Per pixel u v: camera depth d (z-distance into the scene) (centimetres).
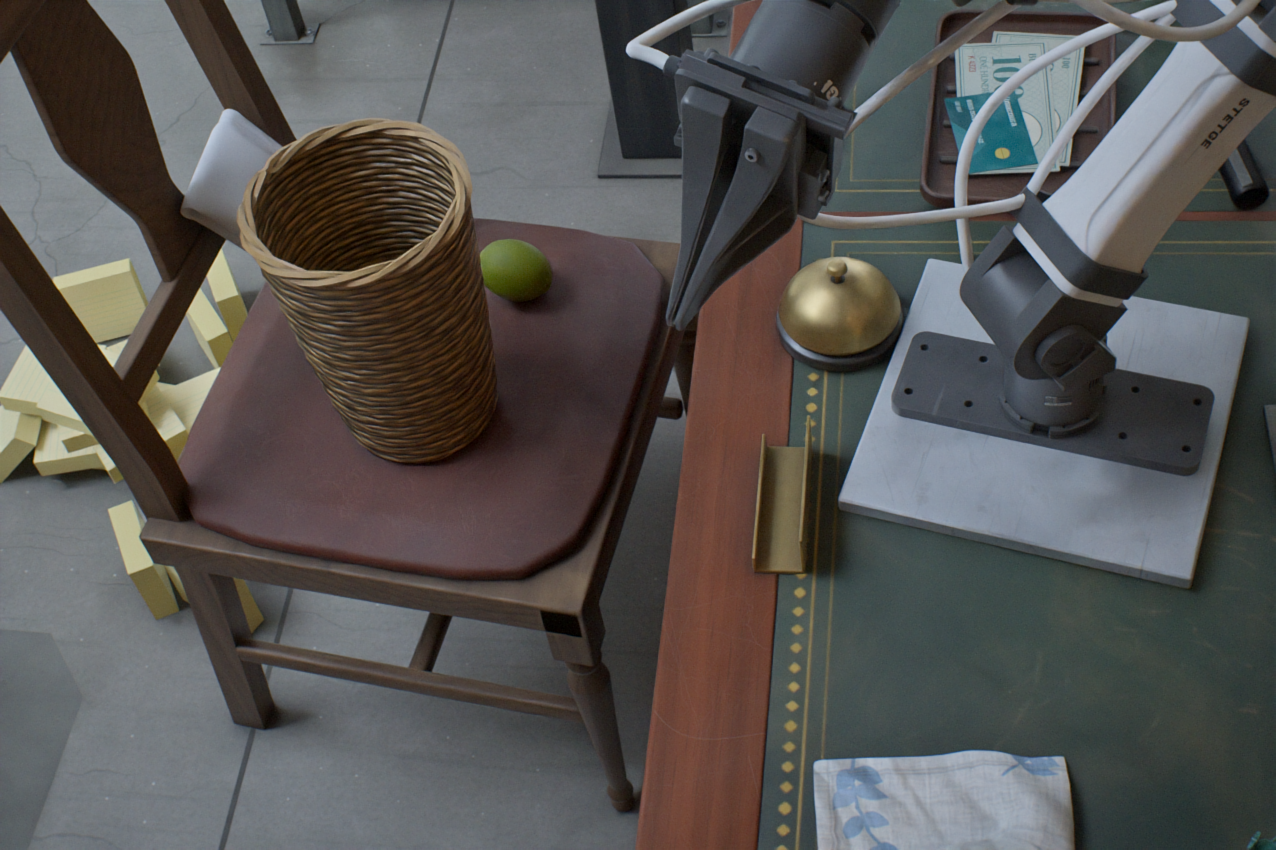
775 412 126.0
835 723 108.9
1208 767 103.4
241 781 195.5
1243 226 131.9
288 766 196.2
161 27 290.7
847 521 119.0
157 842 191.5
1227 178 132.9
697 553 118.8
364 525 162.0
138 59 285.7
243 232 147.8
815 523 119.2
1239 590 111.3
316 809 192.1
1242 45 100.6
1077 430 117.9
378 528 161.6
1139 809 102.3
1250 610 110.2
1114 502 115.4
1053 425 117.9
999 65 145.8
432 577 160.1
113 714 203.5
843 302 125.8
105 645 210.2
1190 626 110.0
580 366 171.1
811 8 85.2
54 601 215.4
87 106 155.3
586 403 168.0
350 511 162.9
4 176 270.6
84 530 222.4
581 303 176.5
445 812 190.0
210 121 272.9
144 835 192.3
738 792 106.6
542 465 163.6
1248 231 131.5
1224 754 103.9
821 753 107.7
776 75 83.9
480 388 161.4
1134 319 125.5
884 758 106.7
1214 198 134.2
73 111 153.5
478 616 160.8
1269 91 101.3
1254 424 119.7
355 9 287.1
